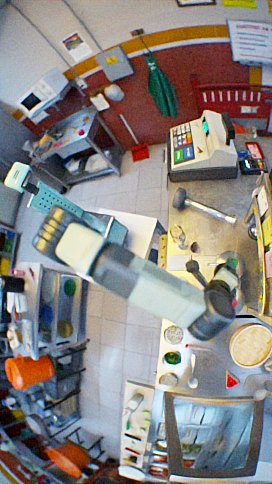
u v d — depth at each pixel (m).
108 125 1.947
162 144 2.224
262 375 0.514
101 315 1.922
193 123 0.818
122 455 0.574
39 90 0.976
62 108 1.595
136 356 1.641
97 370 1.751
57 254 0.276
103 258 0.247
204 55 0.859
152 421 0.630
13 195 3.228
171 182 0.960
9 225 3.181
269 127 1.474
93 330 1.911
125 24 0.615
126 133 2.091
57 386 1.379
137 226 0.981
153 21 0.576
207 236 0.810
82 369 1.755
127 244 0.976
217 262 0.622
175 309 0.251
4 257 2.908
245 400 0.485
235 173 0.770
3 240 3.037
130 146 2.351
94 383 1.713
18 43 0.542
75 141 1.600
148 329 1.680
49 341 1.389
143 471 0.468
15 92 1.168
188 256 0.811
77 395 1.741
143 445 0.576
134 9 0.449
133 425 0.652
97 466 1.080
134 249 0.952
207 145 0.731
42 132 1.958
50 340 1.398
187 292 0.258
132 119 1.839
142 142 2.252
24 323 1.236
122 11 0.468
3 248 3.034
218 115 0.721
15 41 0.500
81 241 0.265
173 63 1.023
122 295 0.265
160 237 1.008
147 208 2.043
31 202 0.571
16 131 1.628
